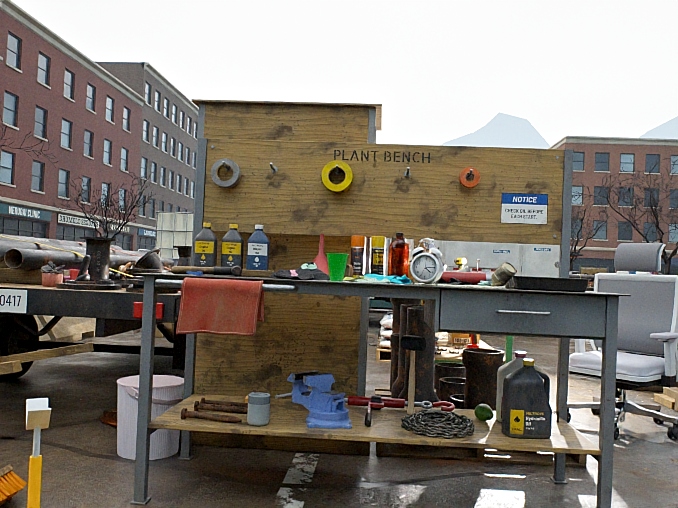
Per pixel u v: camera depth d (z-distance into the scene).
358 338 3.052
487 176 2.845
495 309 2.242
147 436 2.315
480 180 2.846
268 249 2.783
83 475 2.576
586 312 2.222
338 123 3.086
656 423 3.986
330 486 2.574
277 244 3.090
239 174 2.867
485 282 2.465
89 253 3.929
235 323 2.223
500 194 2.839
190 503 2.327
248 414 2.354
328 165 2.812
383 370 5.677
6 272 3.686
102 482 2.505
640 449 3.347
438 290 2.261
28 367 4.642
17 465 2.661
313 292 2.290
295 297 3.077
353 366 3.050
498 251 9.798
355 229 2.877
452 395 3.492
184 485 2.513
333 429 2.346
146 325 2.317
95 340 6.898
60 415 3.542
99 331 3.219
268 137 3.106
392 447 3.135
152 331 2.323
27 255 3.553
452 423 2.378
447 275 2.725
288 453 3.011
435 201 2.857
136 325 3.645
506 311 2.195
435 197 2.857
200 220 2.915
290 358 3.071
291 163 2.904
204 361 3.098
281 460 2.897
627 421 4.005
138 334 7.644
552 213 2.822
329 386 2.490
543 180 2.828
